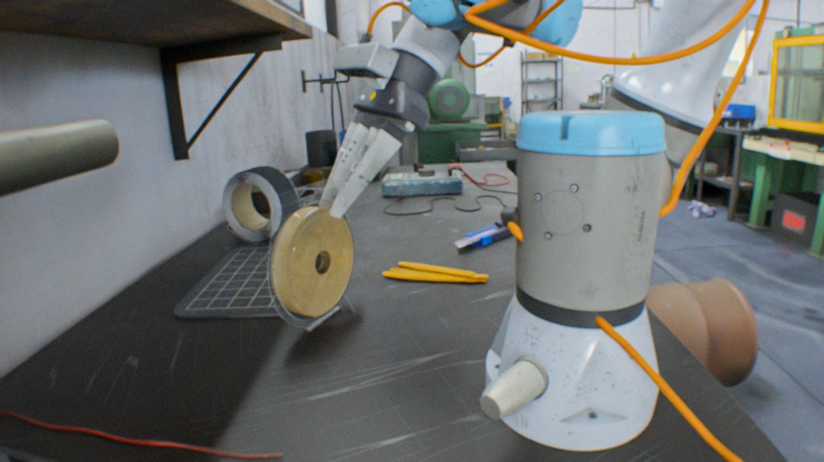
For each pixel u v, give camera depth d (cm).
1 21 31.0
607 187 21.6
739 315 116.2
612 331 23.2
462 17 26.9
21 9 29.4
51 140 14.6
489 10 28.9
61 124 15.9
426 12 28.7
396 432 27.5
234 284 52.0
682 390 28.5
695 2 25.7
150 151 61.7
